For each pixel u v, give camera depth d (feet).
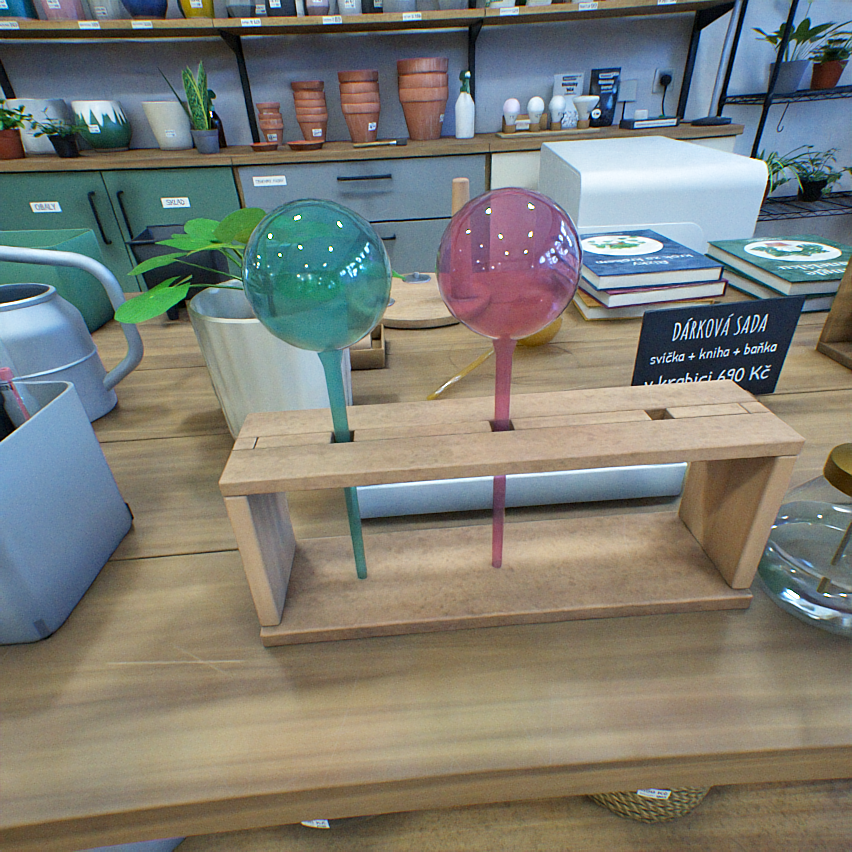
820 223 8.470
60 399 1.156
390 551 1.239
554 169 5.098
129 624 1.151
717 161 3.934
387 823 2.439
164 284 1.479
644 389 1.096
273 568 1.053
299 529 1.376
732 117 7.632
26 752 0.941
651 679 0.995
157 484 1.567
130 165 6.066
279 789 0.868
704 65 7.295
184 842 2.425
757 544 1.046
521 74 7.190
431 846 2.362
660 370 1.699
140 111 7.136
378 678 1.017
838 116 7.732
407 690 0.994
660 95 7.429
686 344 1.663
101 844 0.900
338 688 1.004
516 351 2.247
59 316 1.736
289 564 1.186
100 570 1.279
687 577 1.142
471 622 1.087
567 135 6.428
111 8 6.257
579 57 7.143
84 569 1.215
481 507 1.401
